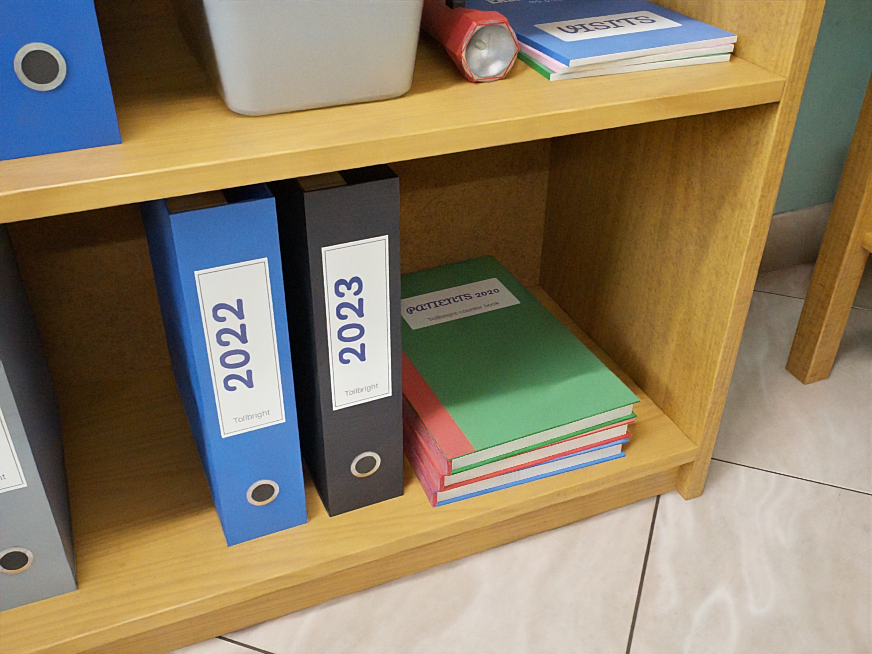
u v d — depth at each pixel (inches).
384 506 33.16
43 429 30.43
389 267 27.80
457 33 26.29
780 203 51.87
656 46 27.63
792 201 52.18
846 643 32.08
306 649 31.63
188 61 28.14
